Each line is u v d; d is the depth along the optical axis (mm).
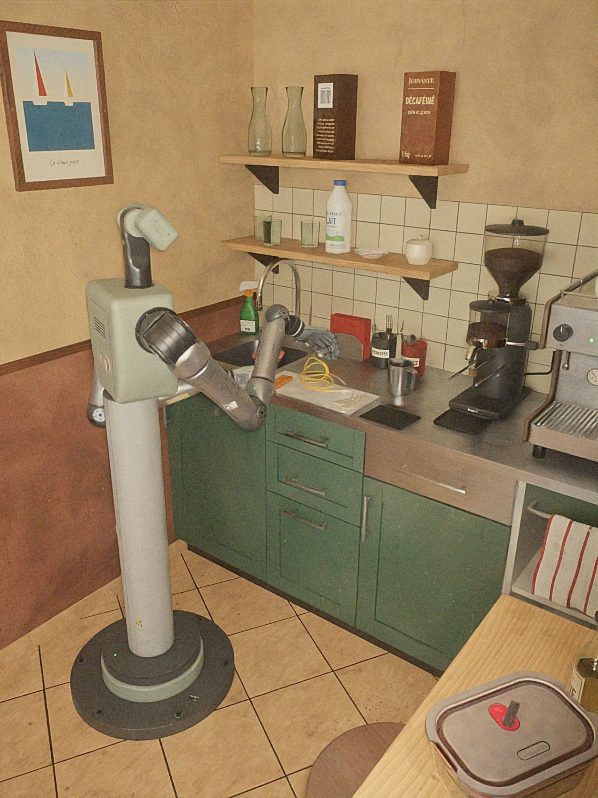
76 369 2293
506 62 2078
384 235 2492
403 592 2213
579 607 1791
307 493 2335
